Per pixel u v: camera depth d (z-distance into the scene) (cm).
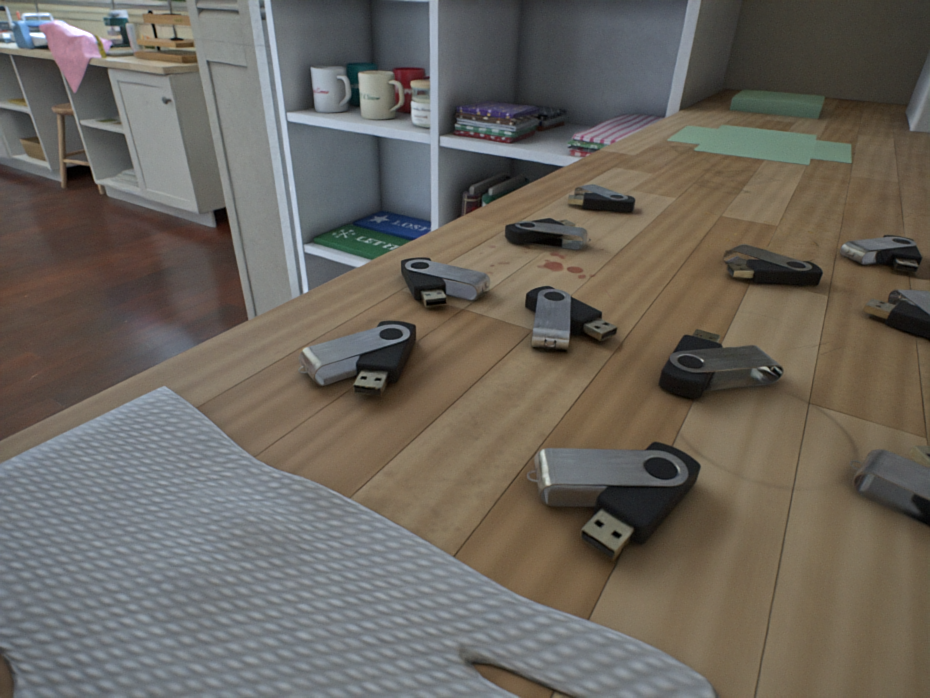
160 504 18.6
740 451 22.1
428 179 168.2
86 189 351.6
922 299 31.7
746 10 114.8
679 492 18.9
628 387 25.5
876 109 101.4
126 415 22.6
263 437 22.0
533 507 19.3
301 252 159.5
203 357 26.7
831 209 49.4
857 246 38.7
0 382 178.1
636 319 31.1
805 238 42.9
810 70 113.6
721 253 39.8
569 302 30.2
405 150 168.0
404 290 33.4
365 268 36.0
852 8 106.5
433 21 110.2
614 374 26.4
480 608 15.9
